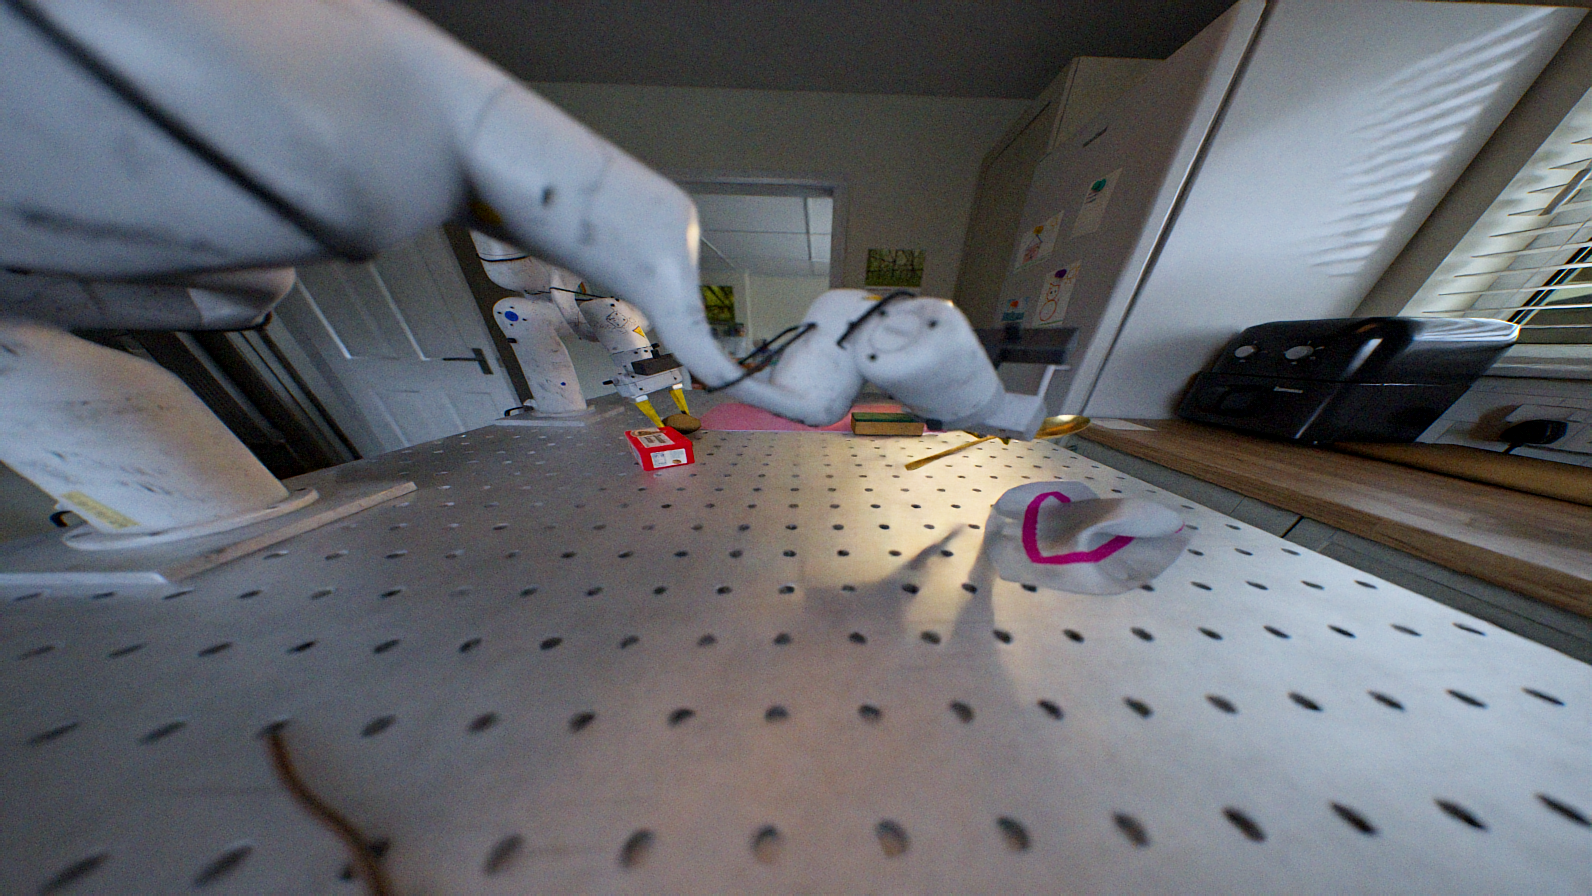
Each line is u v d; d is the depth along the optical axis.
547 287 0.726
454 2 1.080
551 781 0.153
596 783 0.153
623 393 0.622
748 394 0.236
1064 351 0.269
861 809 0.147
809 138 1.504
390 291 1.450
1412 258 0.750
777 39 1.185
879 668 0.210
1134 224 0.746
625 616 0.245
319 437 2.279
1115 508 0.349
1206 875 0.130
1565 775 0.165
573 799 0.148
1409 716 0.190
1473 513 0.419
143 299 0.272
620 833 0.138
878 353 0.212
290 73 0.099
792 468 0.538
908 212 1.643
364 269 1.399
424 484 0.451
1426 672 0.216
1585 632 0.315
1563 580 0.306
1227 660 0.222
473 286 1.797
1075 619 0.252
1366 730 0.182
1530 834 0.144
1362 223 0.727
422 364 1.600
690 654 0.217
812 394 0.251
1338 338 0.621
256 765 0.157
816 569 0.301
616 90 1.423
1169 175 0.684
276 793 0.147
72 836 0.134
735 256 4.276
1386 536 0.401
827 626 0.241
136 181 0.104
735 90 1.425
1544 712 0.194
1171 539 0.360
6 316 0.233
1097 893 0.126
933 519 0.391
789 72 1.329
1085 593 0.279
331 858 0.130
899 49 1.213
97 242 0.124
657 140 1.505
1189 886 0.128
